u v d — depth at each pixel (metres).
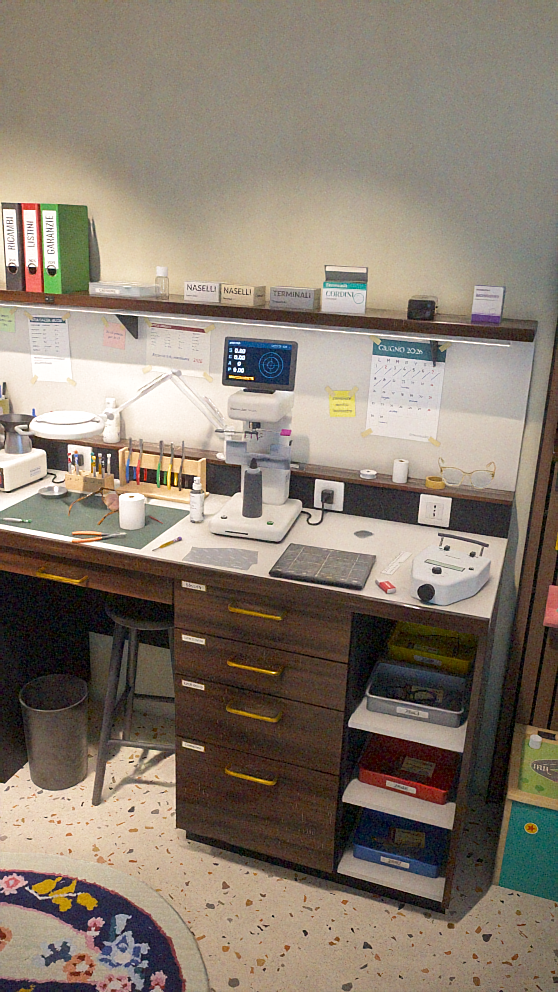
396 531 2.181
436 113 1.994
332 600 1.812
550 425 2.094
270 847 2.110
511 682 2.340
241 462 2.131
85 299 2.226
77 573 2.057
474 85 1.948
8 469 2.323
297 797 2.032
